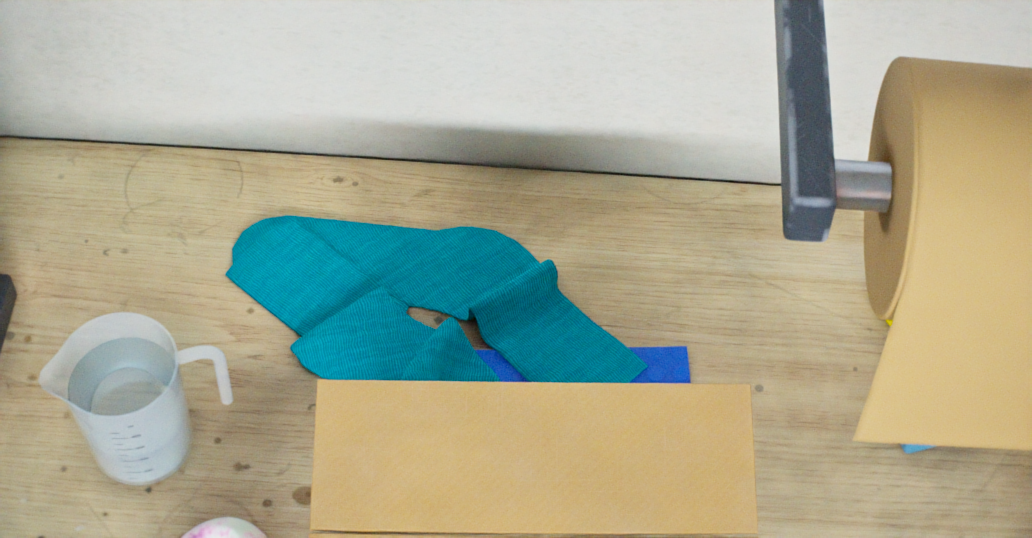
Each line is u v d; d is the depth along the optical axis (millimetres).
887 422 813
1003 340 753
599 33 1317
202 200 1430
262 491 1261
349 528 1098
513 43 1334
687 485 1111
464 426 1131
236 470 1272
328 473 1115
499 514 1102
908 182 722
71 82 1414
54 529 1239
